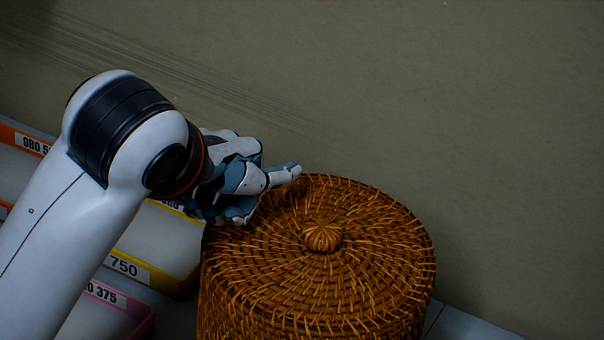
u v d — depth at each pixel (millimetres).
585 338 1249
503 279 1258
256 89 1277
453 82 1162
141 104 822
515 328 1285
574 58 1090
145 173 823
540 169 1168
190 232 1327
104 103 821
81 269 852
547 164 1161
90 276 868
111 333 1209
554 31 1086
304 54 1225
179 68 1311
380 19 1162
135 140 812
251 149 989
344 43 1196
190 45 1287
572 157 1145
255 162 1001
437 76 1166
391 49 1174
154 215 1342
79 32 1351
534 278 1239
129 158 814
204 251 1031
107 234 845
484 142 1181
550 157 1156
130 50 1330
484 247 1248
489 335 1262
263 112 1289
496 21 1107
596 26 1065
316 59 1221
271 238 1055
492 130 1170
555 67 1104
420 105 1193
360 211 1084
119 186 829
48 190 842
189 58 1297
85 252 844
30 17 1373
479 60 1136
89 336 1203
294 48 1227
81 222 834
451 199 1235
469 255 1262
